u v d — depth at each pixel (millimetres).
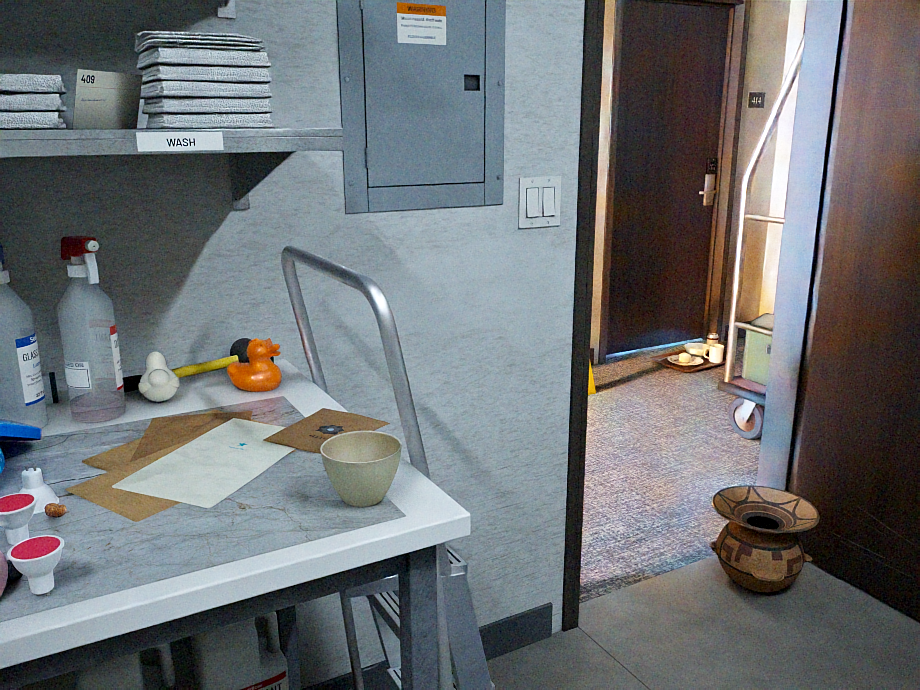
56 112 975
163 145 1033
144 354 1471
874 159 2147
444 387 1814
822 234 2373
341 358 1670
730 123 4721
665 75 4486
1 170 1292
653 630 2187
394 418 1768
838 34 2227
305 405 1316
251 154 1371
